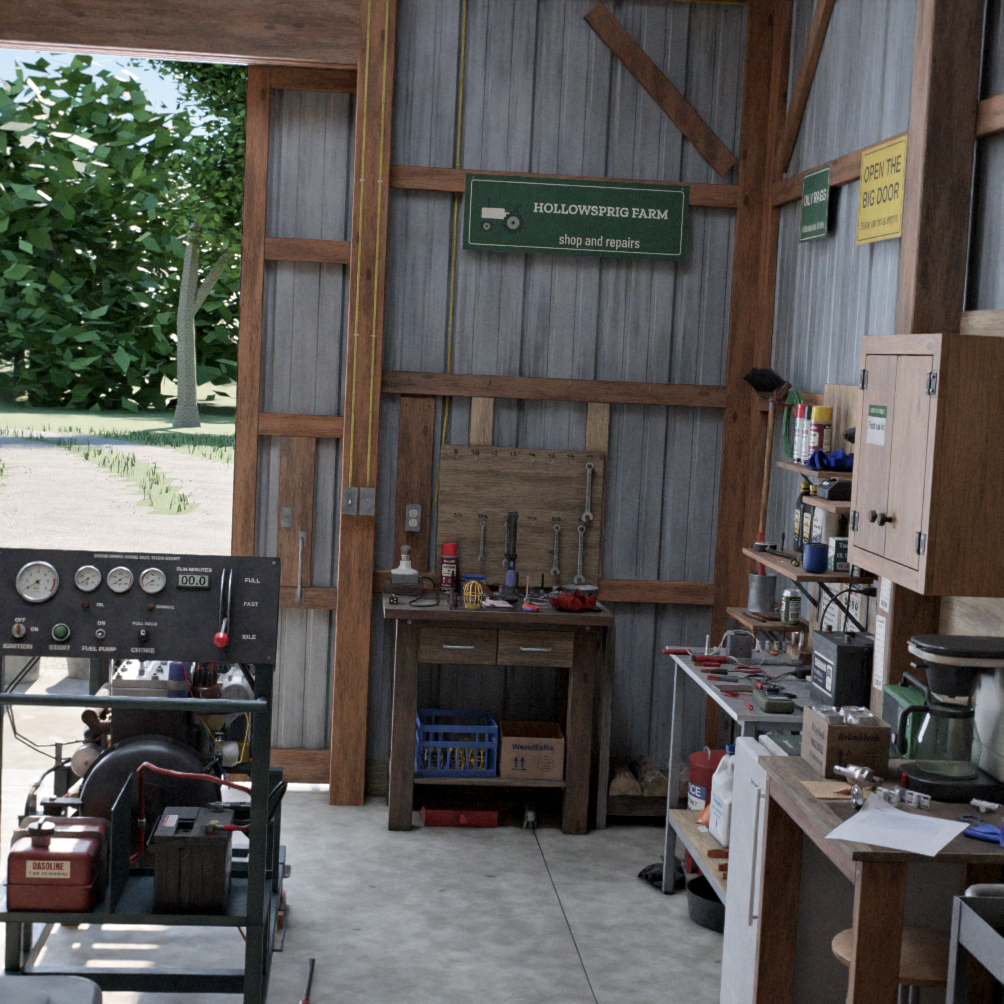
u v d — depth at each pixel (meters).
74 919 4.018
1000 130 4.391
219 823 4.189
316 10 6.532
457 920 5.496
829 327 5.979
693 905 5.572
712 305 6.936
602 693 6.606
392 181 6.743
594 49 6.802
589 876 6.031
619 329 6.913
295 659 7.004
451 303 6.851
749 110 6.838
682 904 5.769
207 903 4.091
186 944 5.160
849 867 3.369
